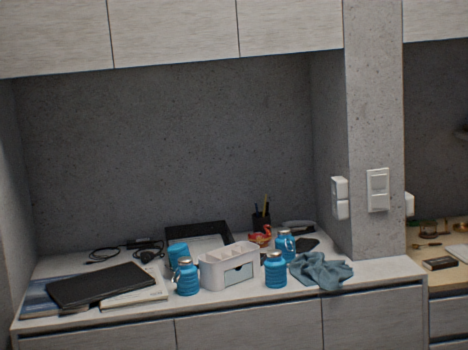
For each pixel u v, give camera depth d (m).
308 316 2.115
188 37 2.043
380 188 2.239
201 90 2.558
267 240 2.488
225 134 2.610
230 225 2.696
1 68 1.984
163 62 2.049
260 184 2.676
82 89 2.491
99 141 2.543
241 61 2.556
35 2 1.958
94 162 2.558
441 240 2.556
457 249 2.425
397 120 2.205
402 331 2.178
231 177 2.652
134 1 1.997
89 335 2.020
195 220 2.669
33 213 2.567
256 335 2.103
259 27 2.071
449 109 2.726
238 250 2.244
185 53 2.053
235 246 2.274
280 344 2.122
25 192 2.471
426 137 2.738
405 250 2.315
